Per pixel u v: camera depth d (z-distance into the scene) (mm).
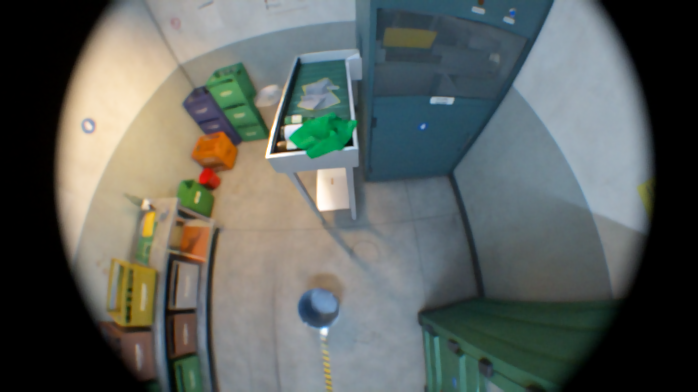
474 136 1330
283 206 1769
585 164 451
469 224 1510
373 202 1770
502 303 822
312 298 1328
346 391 895
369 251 1538
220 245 1548
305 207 1761
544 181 712
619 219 269
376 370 999
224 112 1742
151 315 579
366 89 1008
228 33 1269
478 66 1064
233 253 1514
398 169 1707
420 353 1052
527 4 428
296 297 1337
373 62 793
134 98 873
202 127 1829
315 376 969
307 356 1067
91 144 512
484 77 1160
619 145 272
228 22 1174
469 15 554
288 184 1893
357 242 1582
